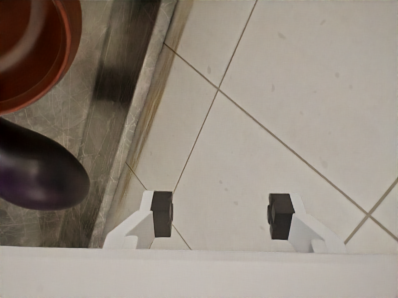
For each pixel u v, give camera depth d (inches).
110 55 19.15
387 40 10.46
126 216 22.79
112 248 5.80
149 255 5.30
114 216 23.97
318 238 6.06
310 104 12.53
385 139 10.80
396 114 10.50
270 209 7.20
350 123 11.55
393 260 5.17
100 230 23.39
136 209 21.81
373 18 10.68
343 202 12.01
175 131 18.25
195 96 16.86
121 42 18.22
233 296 4.70
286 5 12.83
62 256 5.28
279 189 13.86
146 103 19.90
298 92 12.82
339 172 12.00
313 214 12.89
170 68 18.03
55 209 16.56
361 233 11.65
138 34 17.05
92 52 19.50
